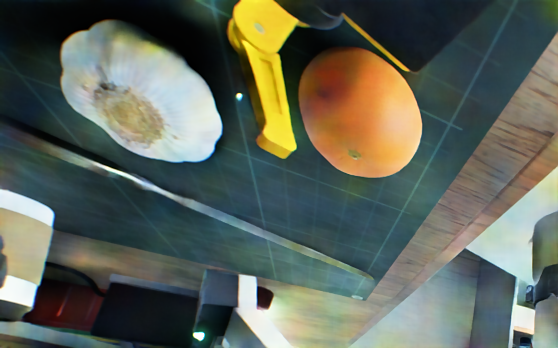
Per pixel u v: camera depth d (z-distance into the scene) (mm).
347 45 161
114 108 161
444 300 2092
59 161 290
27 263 356
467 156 214
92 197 342
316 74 150
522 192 246
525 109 182
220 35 167
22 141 256
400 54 113
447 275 2128
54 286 707
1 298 340
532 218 615
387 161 170
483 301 2053
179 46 175
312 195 280
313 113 156
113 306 603
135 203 340
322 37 159
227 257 447
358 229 324
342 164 175
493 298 1941
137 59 155
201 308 124
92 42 153
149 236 416
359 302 584
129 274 602
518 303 2237
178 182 293
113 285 608
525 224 637
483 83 168
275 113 101
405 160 176
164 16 163
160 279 607
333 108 151
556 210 585
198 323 130
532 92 173
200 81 174
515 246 722
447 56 158
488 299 1997
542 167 220
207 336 1018
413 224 300
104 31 153
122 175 282
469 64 160
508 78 164
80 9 166
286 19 106
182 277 577
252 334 126
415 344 1977
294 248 375
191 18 162
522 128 193
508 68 160
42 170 307
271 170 257
